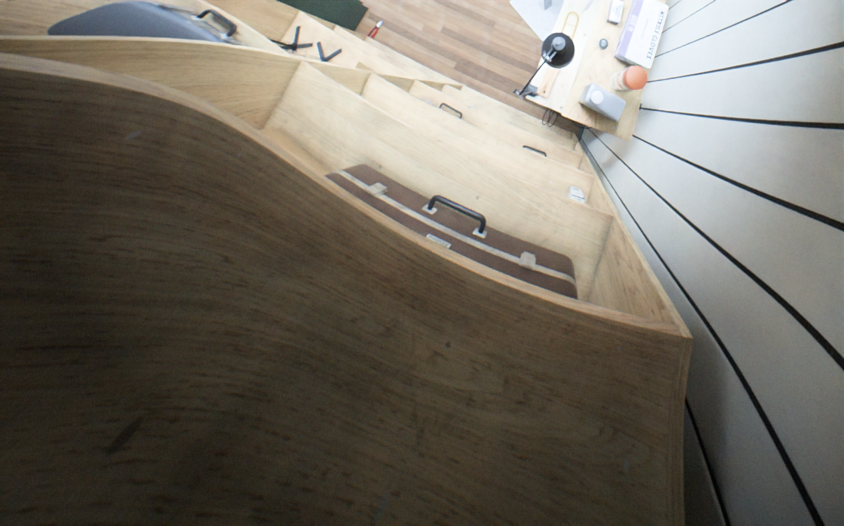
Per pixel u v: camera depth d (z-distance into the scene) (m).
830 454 0.157
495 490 0.179
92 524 0.172
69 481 0.175
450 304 0.217
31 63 0.253
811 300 0.183
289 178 0.233
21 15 0.522
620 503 0.185
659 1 0.987
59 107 0.234
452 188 0.548
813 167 0.242
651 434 0.198
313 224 0.222
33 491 0.175
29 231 0.207
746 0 0.501
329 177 0.409
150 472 0.175
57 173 0.218
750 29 0.457
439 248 0.244
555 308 0.230
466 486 0.178
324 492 0.174
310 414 0.181
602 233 0.554
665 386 0.211
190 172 0.222
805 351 0.175
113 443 0.178
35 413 0.182
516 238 0.517
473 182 0.559
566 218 0.557
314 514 0.172
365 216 0.235
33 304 0.195
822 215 0.209
